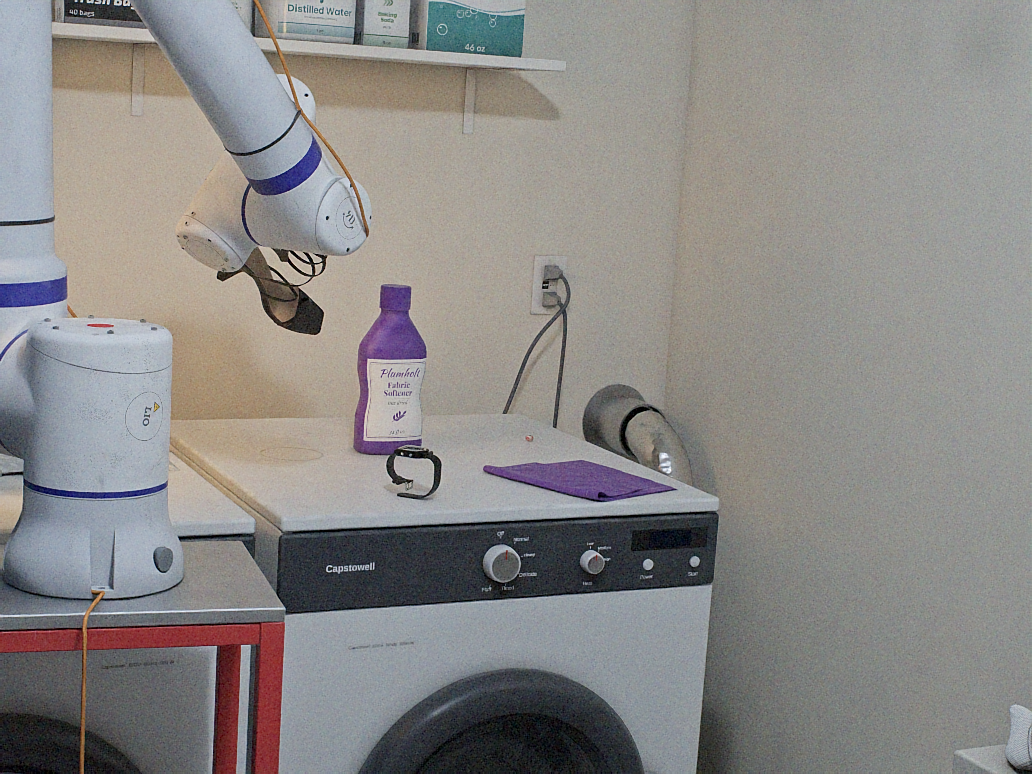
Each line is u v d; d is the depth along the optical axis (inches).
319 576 93.79
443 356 131.73
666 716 105.15
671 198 137.78
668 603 103.82
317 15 115.58
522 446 115.71
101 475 74.48
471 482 103.80
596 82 133.27
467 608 98.13
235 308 124.20
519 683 98.52
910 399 112.71
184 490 97.02
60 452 74.31
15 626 71.84
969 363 107.55
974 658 107.41
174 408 123.55
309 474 103.12
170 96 119.68
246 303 124.48
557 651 101.11
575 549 100.28
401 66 126.40
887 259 114.68
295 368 126.88
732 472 131.72
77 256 118.85
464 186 130.10
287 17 114.94
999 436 105.18
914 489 112.45
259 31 117.58
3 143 76.53
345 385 128.76
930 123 110.60
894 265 114.03
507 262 132.66
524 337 134.35
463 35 121.34
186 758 92.48
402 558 95.71
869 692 116.90
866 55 116.41
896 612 114.23
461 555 97.22
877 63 115.37
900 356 113.58
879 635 115.87
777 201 125.97
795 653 124.57
